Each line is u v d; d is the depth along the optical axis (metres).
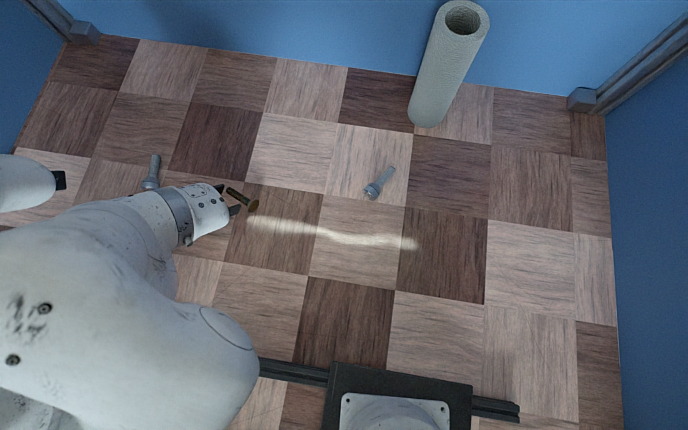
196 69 0.565
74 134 0.530
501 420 0.399
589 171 0.511
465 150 0.522
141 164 0.516
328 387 0.403
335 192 0.502
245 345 0.202
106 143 0.526
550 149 0.522
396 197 0.500
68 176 0.510
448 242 0.480
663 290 0.390
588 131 0.531
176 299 0.458
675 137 0.405
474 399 0.405
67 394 0.148
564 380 0.429
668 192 0.403
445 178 0.508
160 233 0.371
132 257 0.205
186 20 0.524
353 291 0.461
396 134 0.530
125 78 0.560
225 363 0.181
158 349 0.164
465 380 0.429
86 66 0.567
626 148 0.480
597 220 0.489
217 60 0.570
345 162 0.516
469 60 0.393
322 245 0.479
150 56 0.573
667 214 0.400
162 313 0.175
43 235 0.159
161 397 0.163
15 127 0.524
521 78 0.527
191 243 0.405
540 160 0.517
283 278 0.466
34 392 0.147
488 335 0.445
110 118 0.539
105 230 0.200
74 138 0.528
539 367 0.434
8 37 0.495
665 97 0.428
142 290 0.175
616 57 0.460
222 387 0.178
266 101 0.547
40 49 0.543
